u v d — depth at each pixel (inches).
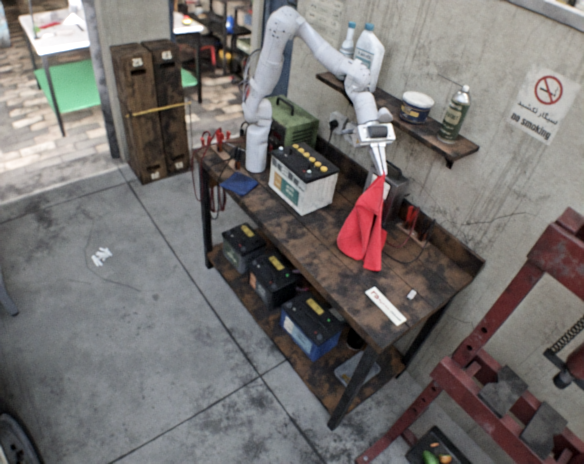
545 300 49.42
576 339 47.21
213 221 107.16
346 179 70.98
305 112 70.72
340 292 51.47
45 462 58.08
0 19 178.65
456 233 58.04
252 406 71.40
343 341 77.63
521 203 47.80
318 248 57.00
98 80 104.26
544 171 43.88
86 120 139.01
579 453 40.02
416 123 51.13
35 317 77.98
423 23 49.37
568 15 34.85
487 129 48.00
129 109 99.40
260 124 62.52
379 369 72.43
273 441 67.10
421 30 50.04
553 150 42.10
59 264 89.24
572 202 42.32
